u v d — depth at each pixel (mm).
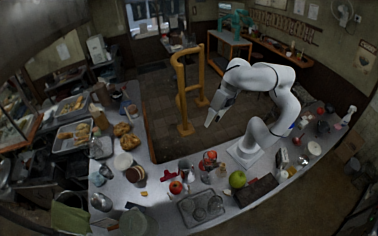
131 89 1457
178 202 659
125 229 402
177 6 3582
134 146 918
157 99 2870
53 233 234
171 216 614
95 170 791
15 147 650
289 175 692
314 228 994
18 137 680
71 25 194
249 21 2440
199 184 744
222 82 500
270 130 561
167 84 3255
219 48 4136
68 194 839
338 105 1649
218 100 502
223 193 697
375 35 787
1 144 590
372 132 1091
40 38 110
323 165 1579
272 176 673
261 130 632
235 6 2950
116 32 3284
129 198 677
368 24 827
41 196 832
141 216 449
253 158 824
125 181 752
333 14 1184
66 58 2061
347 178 1314
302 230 1026
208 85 3156
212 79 3333
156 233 513
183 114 1999
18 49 73
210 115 538
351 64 1288
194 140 2121
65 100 1282
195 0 3452
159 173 798
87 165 853
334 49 1487
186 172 677
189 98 2850
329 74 1698
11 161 961
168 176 740
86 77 2453
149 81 3396
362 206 782
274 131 546
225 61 3468
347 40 1232
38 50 107
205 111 2564
